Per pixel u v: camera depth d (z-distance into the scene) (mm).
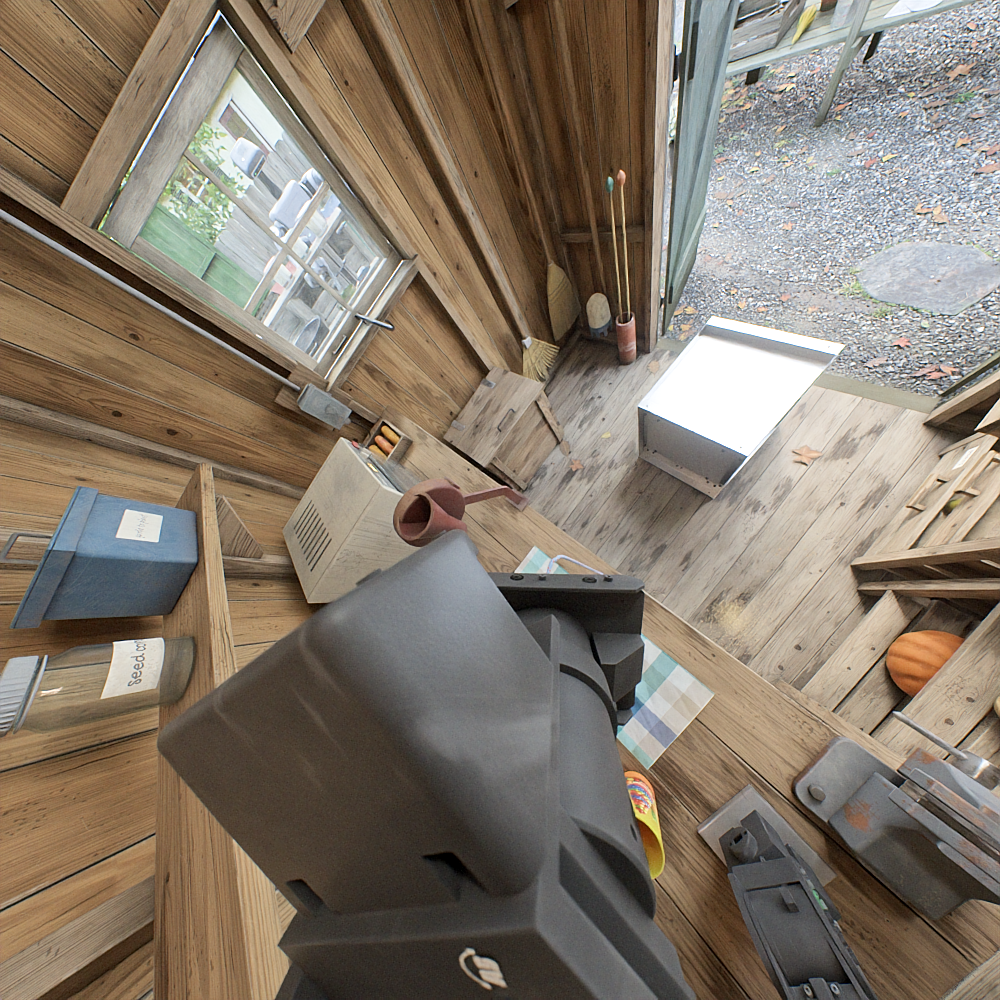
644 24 666
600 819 56
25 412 601
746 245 1506
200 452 906
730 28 830
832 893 347
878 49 1426
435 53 758
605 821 56
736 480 1244
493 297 1336
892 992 306
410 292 1081
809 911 257
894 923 319
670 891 422
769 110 1661
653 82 707
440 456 959
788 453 1174
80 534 319
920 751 324
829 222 1331
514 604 151
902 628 795
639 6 647
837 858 354
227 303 771
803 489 1118
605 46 736
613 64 757
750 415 908
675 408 1035
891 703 768
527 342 1489
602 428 1634
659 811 456
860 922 330
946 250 1079
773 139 1594
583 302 1667
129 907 223
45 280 561
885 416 1048
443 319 1233
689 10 638
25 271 540
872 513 1005
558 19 676
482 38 726
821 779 372
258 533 835
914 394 1024
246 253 2829
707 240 1631
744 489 1220
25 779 268
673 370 1076
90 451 672
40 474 541
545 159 1077
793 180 1472
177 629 377
